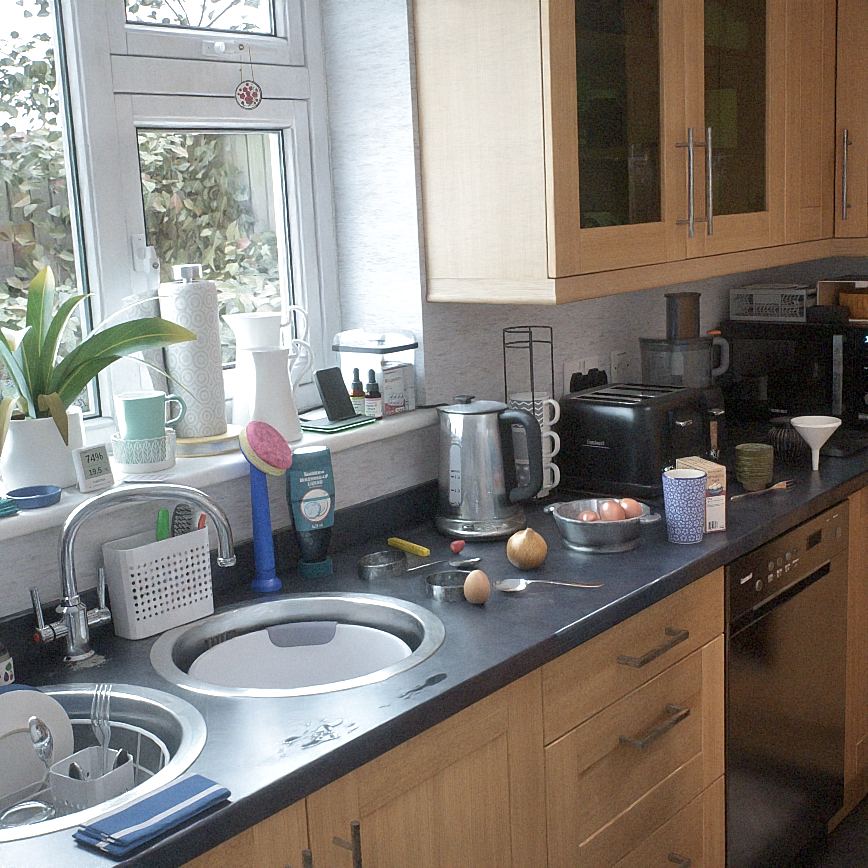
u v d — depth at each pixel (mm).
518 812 1867
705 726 2329
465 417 2412
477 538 2369
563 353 2934
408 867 1680
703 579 2273
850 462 2889
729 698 2385
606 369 3087
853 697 2918
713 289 3488
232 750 1526
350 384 2532
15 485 1965
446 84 2405
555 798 1944
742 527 2394
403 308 2553
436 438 2594
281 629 2051
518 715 1845
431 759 1692
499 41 2310
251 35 2447
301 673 2061
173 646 1899
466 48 2361
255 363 2260
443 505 2467
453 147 2421
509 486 2447
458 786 1752
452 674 1733
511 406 2629
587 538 2258
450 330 2600
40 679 1789
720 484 2355
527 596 2050
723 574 2334
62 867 1273
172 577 1963
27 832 1345
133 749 1718
